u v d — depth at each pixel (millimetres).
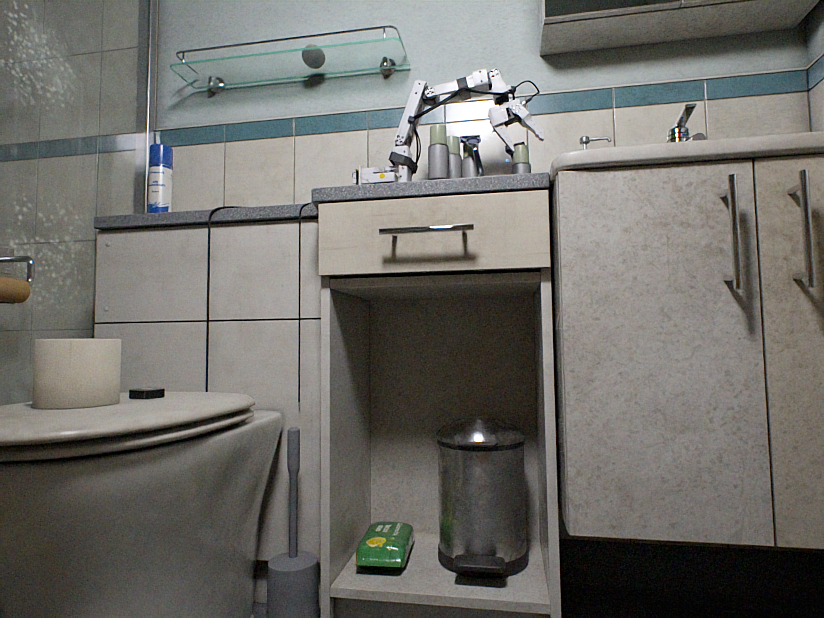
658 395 789
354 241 974
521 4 1289
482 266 928
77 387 733
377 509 1252
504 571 990
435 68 1318
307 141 1362
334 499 996
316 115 1362
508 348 1222
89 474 637
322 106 1366
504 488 1005
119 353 796
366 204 975
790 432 753
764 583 1105
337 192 982
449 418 1235
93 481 640
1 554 642
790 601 1084
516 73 1279
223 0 1441
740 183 788
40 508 620
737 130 1175
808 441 748
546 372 915
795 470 749
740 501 759
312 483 1071
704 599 1098
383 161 1321
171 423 703
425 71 1322
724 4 1085
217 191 1400
